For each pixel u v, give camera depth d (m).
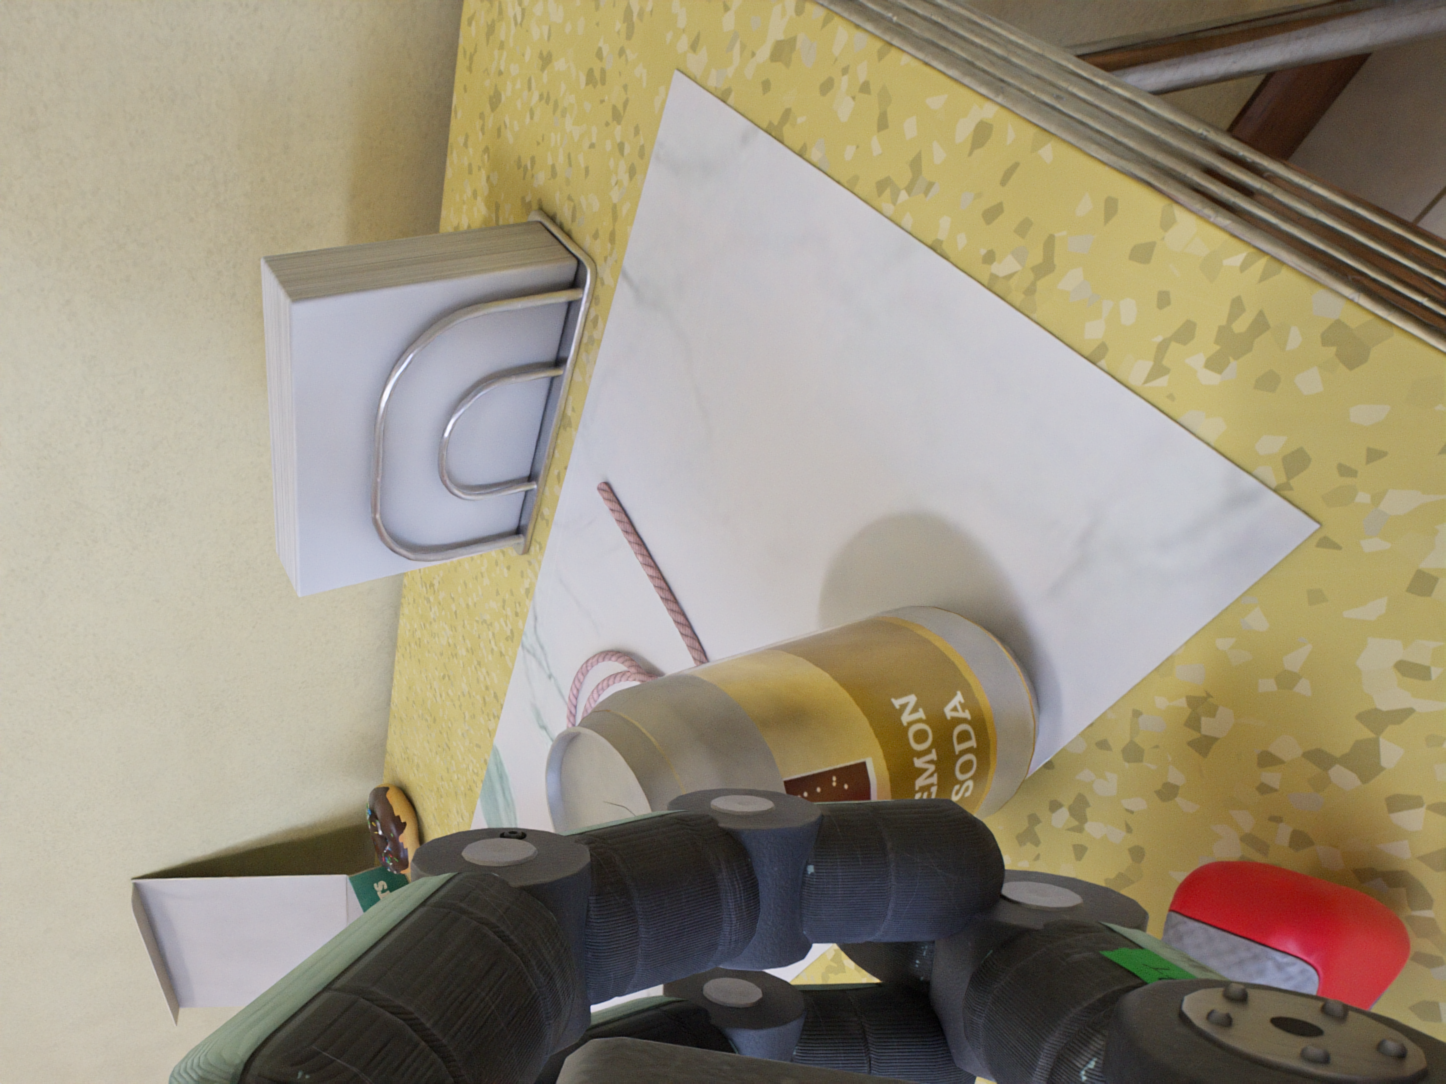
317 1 0.386
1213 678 0.198
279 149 0.426
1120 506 0.205
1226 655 0.194
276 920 0.967
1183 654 0.202
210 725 0.751
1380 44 0.500
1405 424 0.159
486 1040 0.081
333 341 0.344
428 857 0.113
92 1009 1.102
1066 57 0.218
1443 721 0.166
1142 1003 0.092
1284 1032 0.084
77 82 0.376
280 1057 0.069
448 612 0.602
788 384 0.283
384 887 0.896
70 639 0.617
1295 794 0.190
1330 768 0.183
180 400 0.508
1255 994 0.091
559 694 0.486
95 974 1.030
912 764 0.215
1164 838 0.217
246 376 0.512
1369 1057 0.079
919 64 0.219
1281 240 0.169
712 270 0.298
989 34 0.227
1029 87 0.205
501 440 0.416
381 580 0.691
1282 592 0.182
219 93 0.399
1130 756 0.219
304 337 0.338
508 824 0.609
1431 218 0.631
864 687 0.217
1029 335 0.212
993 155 0.209
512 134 0.381
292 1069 0.067
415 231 0.483
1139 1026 0.089
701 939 0.116
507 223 0.404
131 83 0.384
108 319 0.458
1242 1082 0.079
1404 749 0.172
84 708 0.677
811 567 0.295
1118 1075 0.090
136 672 0.667
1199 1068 0.082
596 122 0.331
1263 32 0.460
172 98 0.394
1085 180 0.193
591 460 0.395
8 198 0.400
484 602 0.544
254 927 0.977
